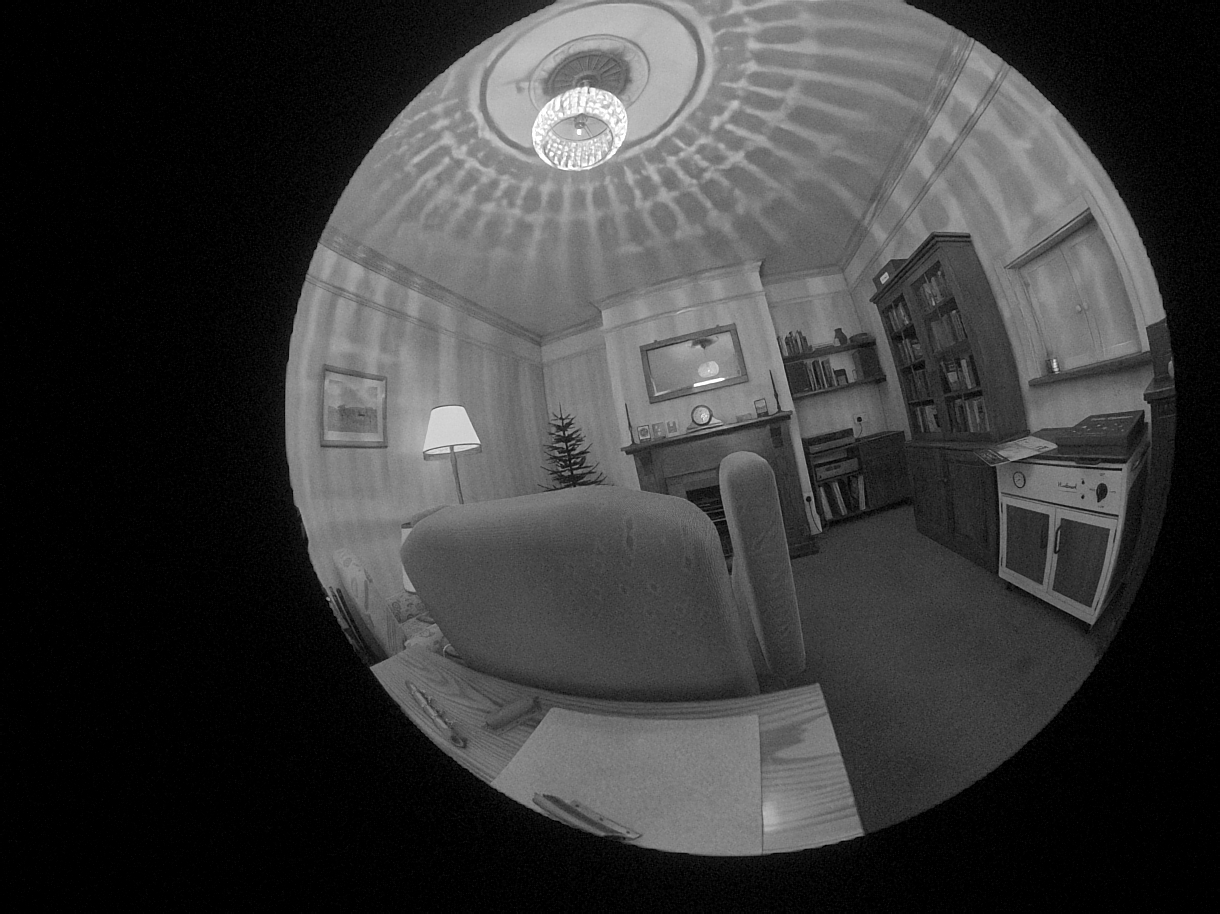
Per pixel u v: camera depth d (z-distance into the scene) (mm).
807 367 2875
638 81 802
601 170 1308
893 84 854
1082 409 787
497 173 1011
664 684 352
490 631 345
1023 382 1173
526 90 615
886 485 2587
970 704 484
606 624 335
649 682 351
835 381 2857
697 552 343
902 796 222
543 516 341
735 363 2757
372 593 402
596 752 195
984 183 958
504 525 334
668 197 1692
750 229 2243
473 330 2103
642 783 151
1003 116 543
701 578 336
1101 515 438
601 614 333
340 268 580
